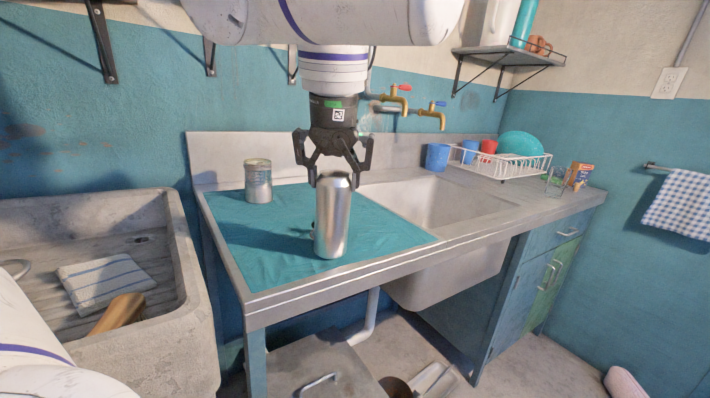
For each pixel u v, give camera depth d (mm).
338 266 543
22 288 570
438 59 1264
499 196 1075
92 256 687
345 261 561
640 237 1268
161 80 759
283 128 988
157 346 377
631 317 1334
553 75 1450
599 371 1468
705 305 1139
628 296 1332
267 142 952
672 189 1123
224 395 1176
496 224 816
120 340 356
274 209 761
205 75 809
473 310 1254
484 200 1117
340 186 497
